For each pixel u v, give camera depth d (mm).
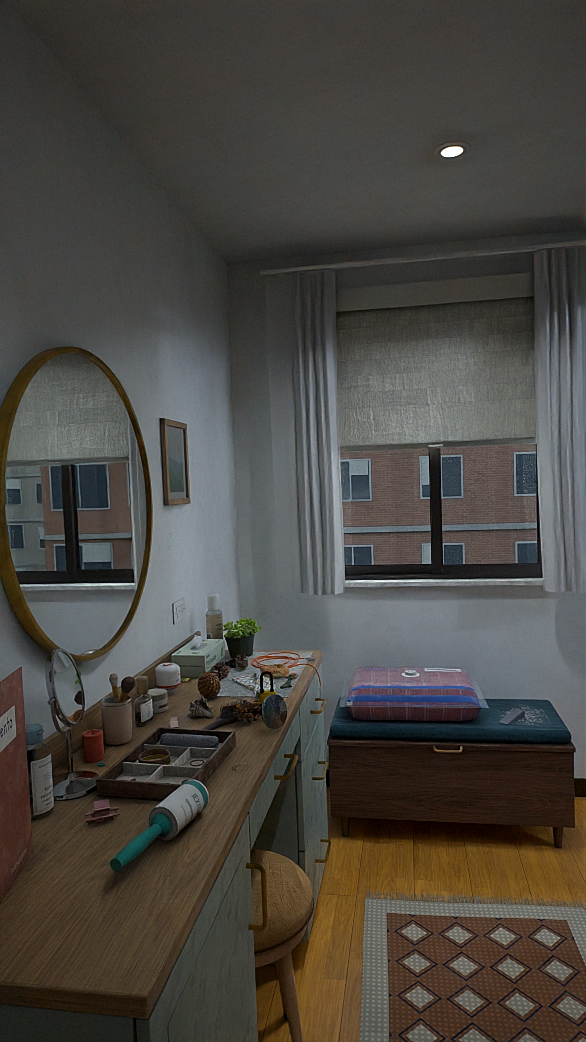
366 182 2226
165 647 2116
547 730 2428
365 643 2980
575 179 2261
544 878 2288
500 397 2767
